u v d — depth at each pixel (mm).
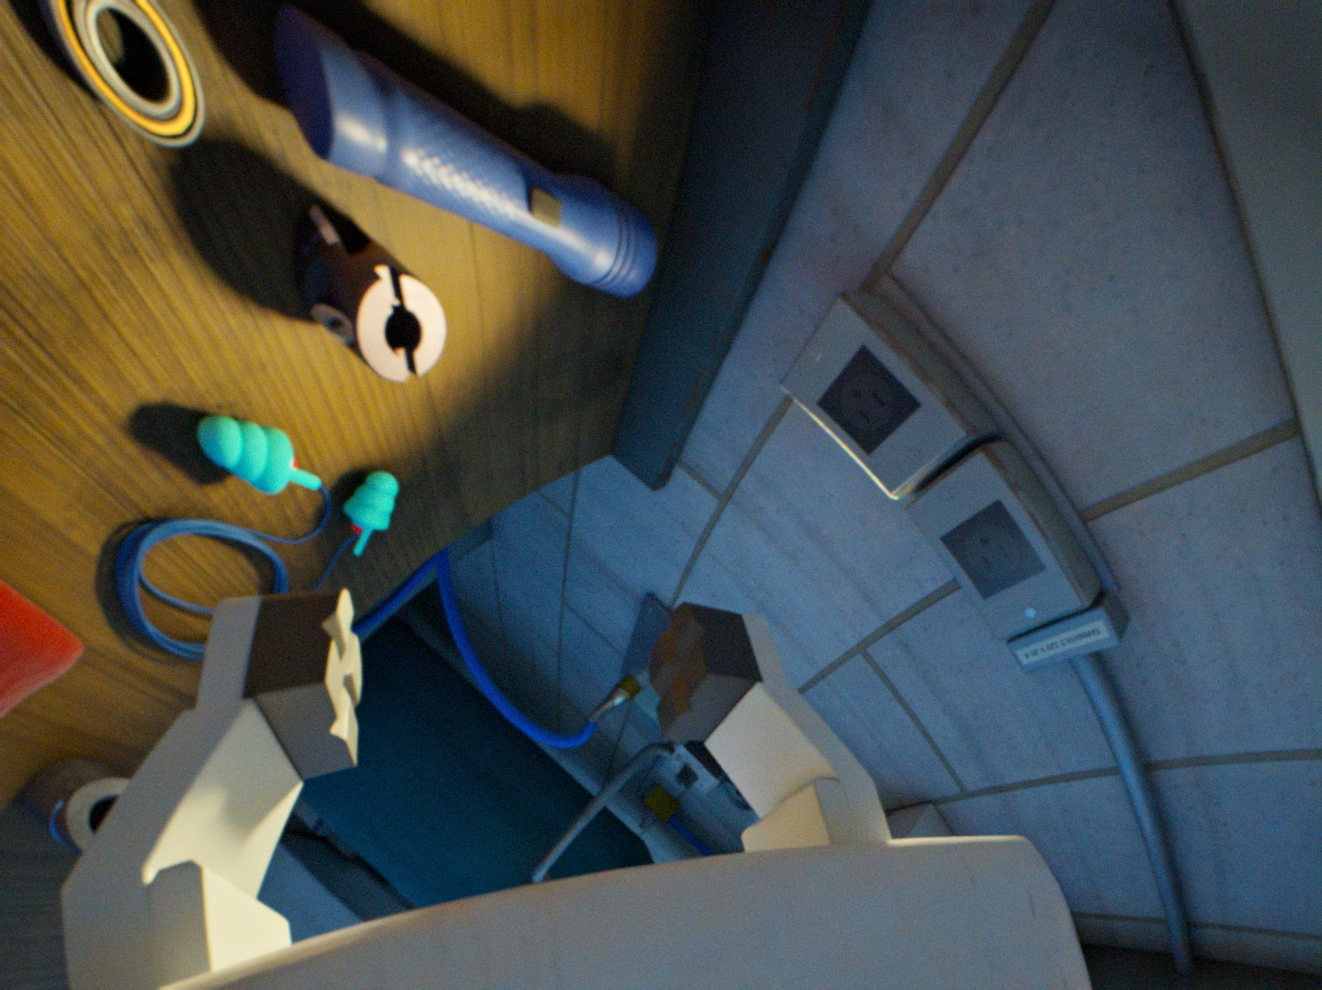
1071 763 352
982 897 71
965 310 80
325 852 1129
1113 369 79
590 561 417
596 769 1184
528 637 678
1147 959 471
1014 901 79
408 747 616
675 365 142
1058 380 97
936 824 532
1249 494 93
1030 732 353
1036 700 320
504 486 185
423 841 686
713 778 602
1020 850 86
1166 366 65
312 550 100
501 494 190
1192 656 200
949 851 68
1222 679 196
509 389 106
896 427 138
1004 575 198
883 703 430
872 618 340
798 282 85
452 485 146
